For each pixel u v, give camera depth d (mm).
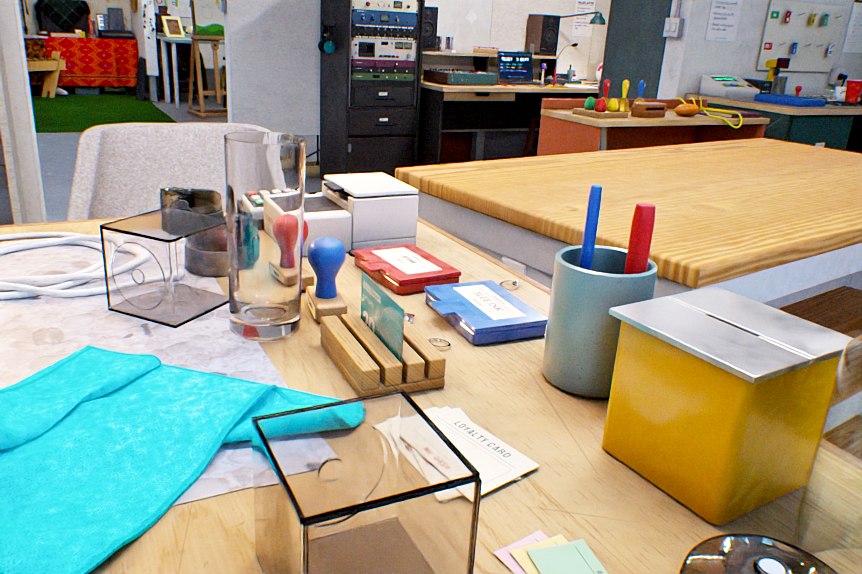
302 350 566
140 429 424
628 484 419
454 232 1198
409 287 692
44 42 9239
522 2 5762
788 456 401
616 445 440
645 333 408
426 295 670
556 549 359
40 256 741
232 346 564
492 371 548
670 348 394
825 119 3150
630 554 363
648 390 412
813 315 1610
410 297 688
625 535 376
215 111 8766
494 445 446
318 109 5273
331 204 827
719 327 404
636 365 417
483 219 1132
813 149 1819
